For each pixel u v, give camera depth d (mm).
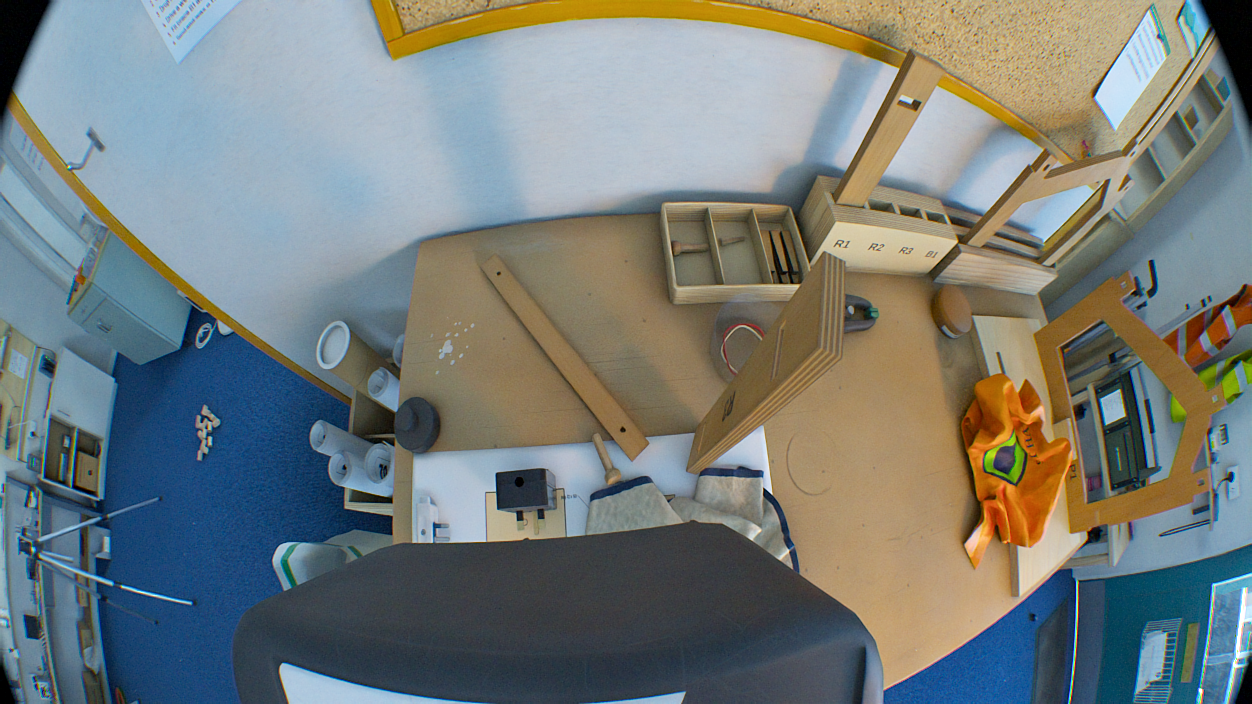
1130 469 565
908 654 348
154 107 135
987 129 320
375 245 496
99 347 1020
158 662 720
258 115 242
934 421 436
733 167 453
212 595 928
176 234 303
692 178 470
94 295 519
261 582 986
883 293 490
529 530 394
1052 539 359
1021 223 473
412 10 218
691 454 408
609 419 422
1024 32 165
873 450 424
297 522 1071
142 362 1124
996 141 332
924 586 373
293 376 1231
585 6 248
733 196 502
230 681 824
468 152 392
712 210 489
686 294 450
